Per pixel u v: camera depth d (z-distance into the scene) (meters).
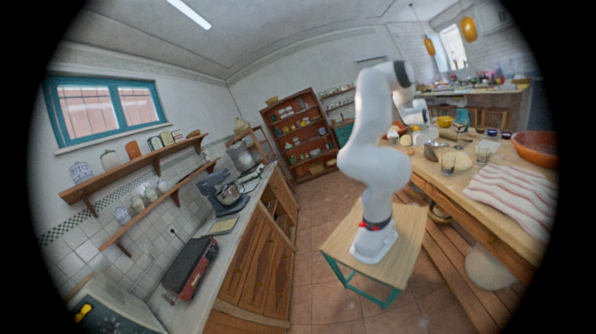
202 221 1.052
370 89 0.275
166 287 0.292
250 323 0.384
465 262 0.253
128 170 0.446
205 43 1.044
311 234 1.553
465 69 1.004
